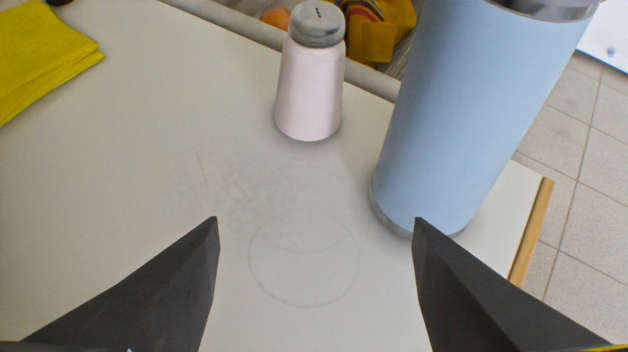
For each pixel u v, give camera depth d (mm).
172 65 451
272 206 366
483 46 212
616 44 1822
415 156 286
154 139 396
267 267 335
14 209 345
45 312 301
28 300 304
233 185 374
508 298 85
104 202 356
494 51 211
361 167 394
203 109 420
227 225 353
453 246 107
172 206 359
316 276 334
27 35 442
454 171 278
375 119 427
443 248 106
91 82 431
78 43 443
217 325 308
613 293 1295
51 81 416
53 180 364
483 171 278
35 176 365
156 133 400
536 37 200
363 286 332
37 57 426
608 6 1739
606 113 1757
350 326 314
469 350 89
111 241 337
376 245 352
